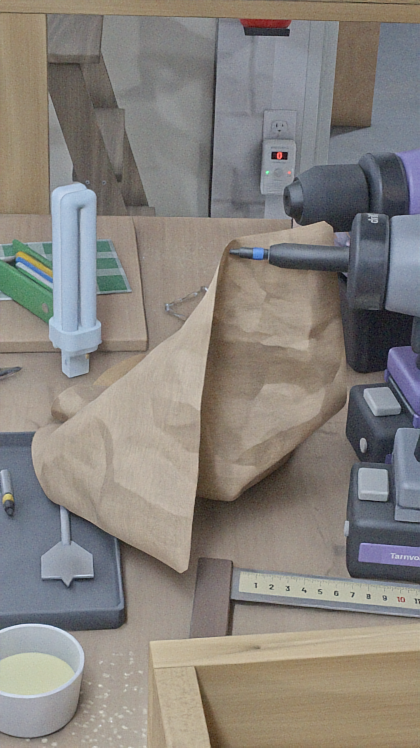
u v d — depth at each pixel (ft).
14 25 4.362
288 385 2.936
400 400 3.285
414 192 2.941
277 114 10.120
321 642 2.206
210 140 10.281
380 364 3.710
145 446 2.835
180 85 10.068
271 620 2.850
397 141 13.523
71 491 3.037
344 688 2.218
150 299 4.038
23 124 4.521
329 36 10.209
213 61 9.990
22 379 3.628
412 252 2.644
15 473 3.246
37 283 3.816
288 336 2.858
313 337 2.860
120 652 2.751
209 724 2.215
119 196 8.792
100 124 9.516
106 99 9.774
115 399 2.914
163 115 10.173
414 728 2.284
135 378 2.864
